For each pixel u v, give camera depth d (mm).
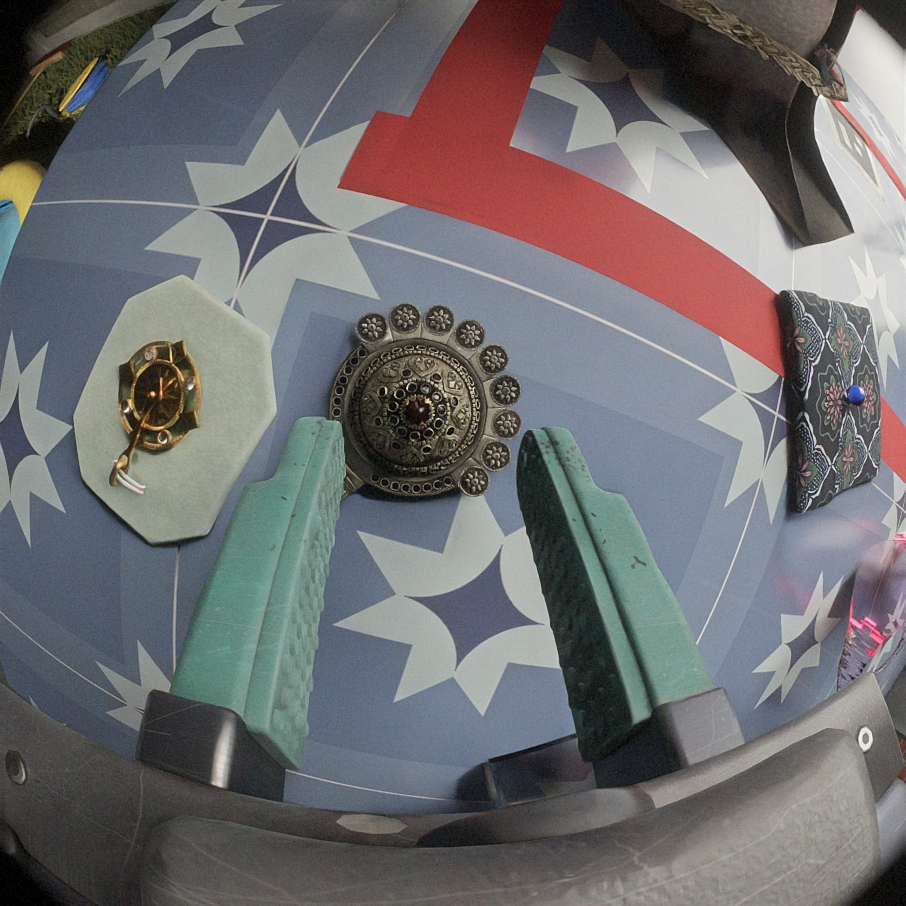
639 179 130
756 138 126
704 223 135
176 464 118
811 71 68
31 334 105
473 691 145
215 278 117
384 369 118
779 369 147
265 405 120
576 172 127
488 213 125
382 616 137
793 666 175
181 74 99
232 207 114
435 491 129
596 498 78
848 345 142
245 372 118
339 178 118
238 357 117
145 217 109
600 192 129
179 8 85
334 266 122
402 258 124
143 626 126
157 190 108
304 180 116
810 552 163
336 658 137
